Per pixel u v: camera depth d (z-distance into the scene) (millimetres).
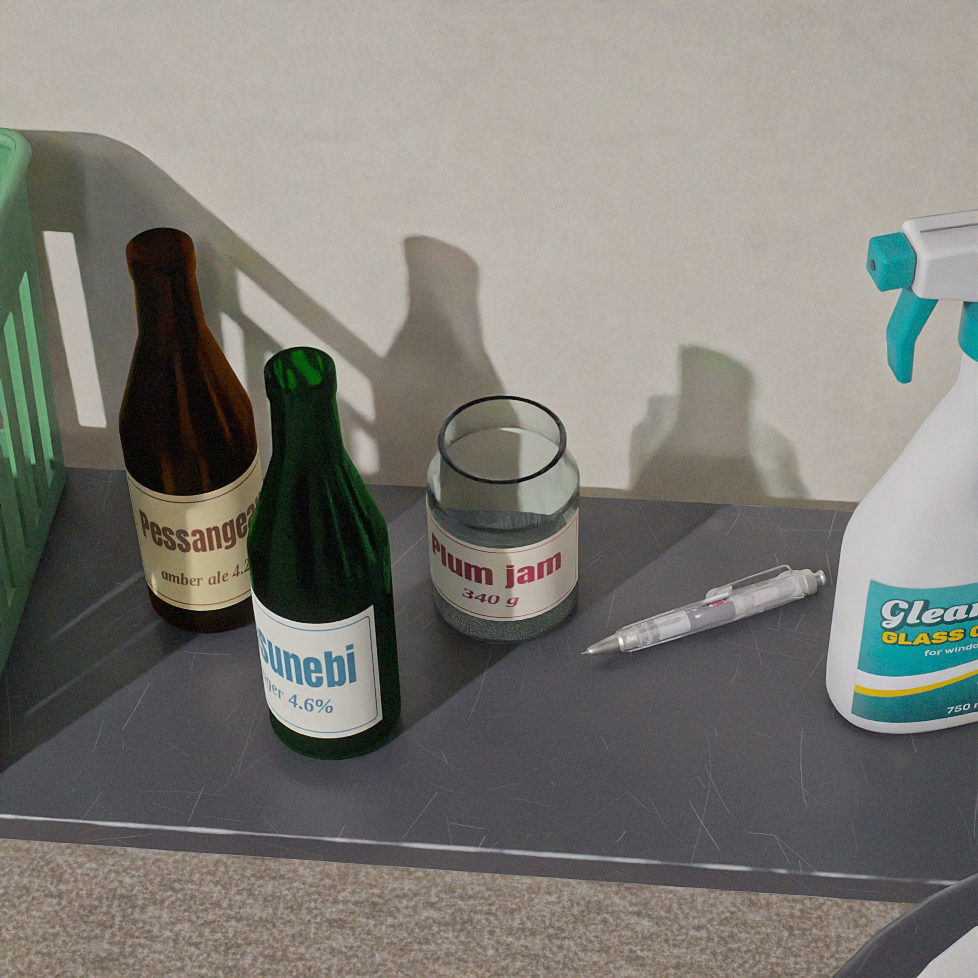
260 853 1015
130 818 1013
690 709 1050
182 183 1102
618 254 1105
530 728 1044
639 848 996
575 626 1087
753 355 1142
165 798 1020
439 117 1060
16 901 1225
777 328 1128
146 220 1121
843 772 1022
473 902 1218
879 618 980
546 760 1031
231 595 1070
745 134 1049
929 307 878
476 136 1065
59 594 1109
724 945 1196
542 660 1072
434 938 1203
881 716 1023
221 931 1209
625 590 1102
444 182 1086
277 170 1091
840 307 1114
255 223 1115
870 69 1018
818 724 1042
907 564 958
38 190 1114
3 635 1070
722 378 1154
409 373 1174
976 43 1003
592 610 1094
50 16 1042
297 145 1079
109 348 1183
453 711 1052
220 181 1099
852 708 1027
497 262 1117
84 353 1187
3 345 1028
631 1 1006
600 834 1001
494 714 1050
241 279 1141
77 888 1230
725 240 1093
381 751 1036
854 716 1031
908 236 864
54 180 1109
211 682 1067
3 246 1014
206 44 1044
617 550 1121
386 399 1188
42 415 1150
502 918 1211
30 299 1067
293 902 1221
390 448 1213
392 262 1123
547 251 1109
